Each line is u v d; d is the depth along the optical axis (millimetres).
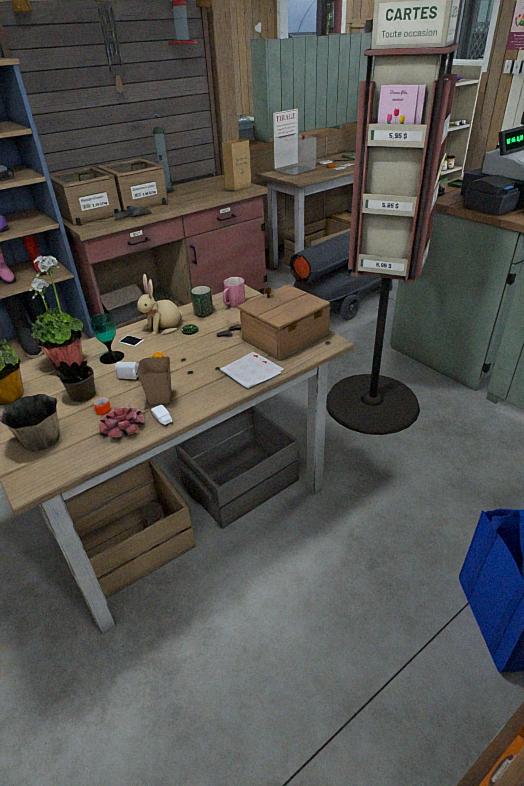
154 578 1851
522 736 1267
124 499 2035
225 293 1895
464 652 1589
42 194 2693
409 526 1991
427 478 2194
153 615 1734
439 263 2549
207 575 1852
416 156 1785
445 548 1902
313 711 1471
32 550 1975
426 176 1791
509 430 2422
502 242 2238
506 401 2604
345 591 1776
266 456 2335
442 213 2423
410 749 1385
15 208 2861
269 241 4025
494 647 1555
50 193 2566
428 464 2262
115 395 1517
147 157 3186
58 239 2797
